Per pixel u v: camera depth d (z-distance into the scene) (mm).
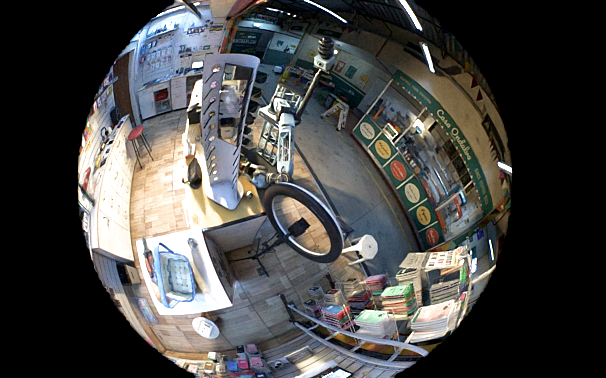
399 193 3202
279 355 569
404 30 1109
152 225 1128
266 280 1418
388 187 3479
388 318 309
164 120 2014
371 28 1885
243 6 611
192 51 1429
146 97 1355
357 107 5945
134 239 854
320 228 2078
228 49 1967
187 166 756
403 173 3011
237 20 1311
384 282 759
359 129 3875
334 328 496
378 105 4940
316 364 359
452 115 1387
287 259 1661
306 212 2148
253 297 1236
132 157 1150
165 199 1399
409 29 908
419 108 3448
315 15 2939
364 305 652
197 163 723
